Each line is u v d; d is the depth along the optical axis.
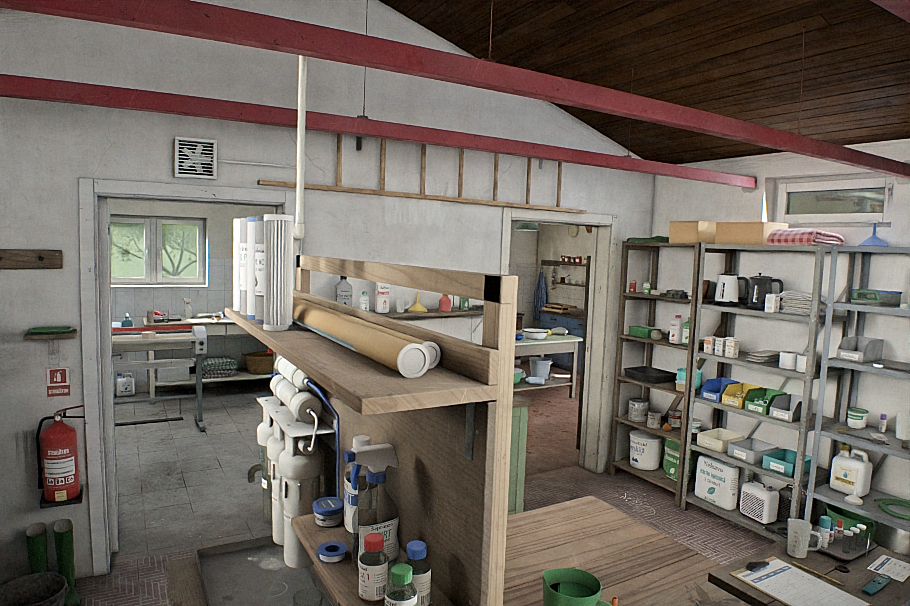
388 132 2.708
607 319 4.769
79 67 2.846
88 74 2.869
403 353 0.857
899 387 3.326
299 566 1.430
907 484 3.284
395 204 3.771
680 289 4.703
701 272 4.057
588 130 4.500
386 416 1.154
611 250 4.718
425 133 2.801
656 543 2.096
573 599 1.322
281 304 1.270
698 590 1.709
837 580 1.741
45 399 2.913
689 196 4.608
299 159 1.593
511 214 4.206
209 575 1.613
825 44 2.714
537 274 10.233
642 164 3.527
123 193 2.996
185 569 1.642
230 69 3.203
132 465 4.671
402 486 1.096
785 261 3.934
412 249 3.861
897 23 2.417
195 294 7.109
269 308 1.271
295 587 1.579
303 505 1.416
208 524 3.757
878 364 3.115
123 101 2.168
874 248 3.083
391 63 1.614
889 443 3.123
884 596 1.649
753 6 2.625
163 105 2.237
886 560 1.853
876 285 3.432
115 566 3.198
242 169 3.289
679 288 4.711
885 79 2.813
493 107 4.061
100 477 3.062
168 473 4.550
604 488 4.581
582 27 3.226
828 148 2.730
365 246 3.699
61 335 2.783
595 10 3.038
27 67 2.736
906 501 3.220
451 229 3.991
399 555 1.077
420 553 0.896
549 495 4.424
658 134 4.268
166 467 4.669
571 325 8.885
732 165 4.269
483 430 0.849
